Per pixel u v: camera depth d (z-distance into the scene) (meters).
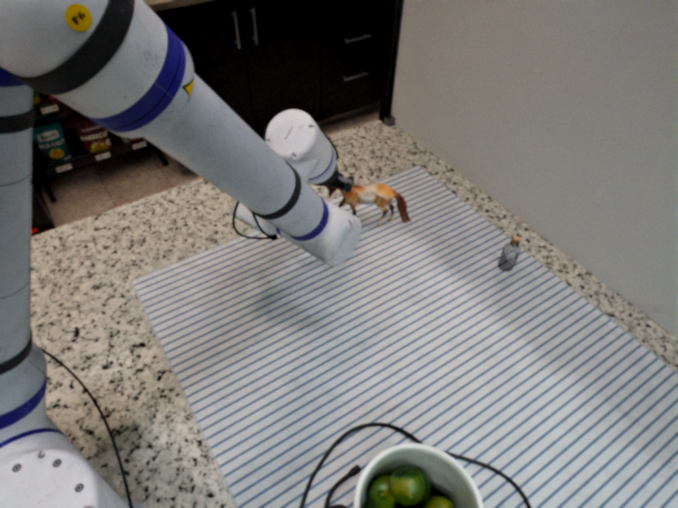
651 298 1.095
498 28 1.163
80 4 0.337
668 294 1.057
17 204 0.512
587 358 1.037
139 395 0.951
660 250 1.034
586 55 1.007
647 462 0.886
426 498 0.731
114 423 0.910
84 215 2.440
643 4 0.880
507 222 1.334
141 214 1.315
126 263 1.190
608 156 1.052
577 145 1.105
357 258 1.223
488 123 1.306
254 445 0.889
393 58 1.519
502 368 1.015
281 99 2.666
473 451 0.892
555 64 1.074
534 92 1.147
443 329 1.079
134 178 2.657
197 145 0.508
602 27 0.957
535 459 0.885
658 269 1.054
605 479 0.863
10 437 0.617
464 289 1.162
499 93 1.236
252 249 1.234
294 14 2.395
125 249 1.223
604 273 1.177
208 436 0.898
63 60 0.352
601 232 1.140
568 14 1.005
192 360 1.008
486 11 1.173
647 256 1.064
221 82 2.400
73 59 0.353
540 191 1.246
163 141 0.488
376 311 1.109
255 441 0.894
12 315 0.567
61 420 0.911
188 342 1.038
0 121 0.455
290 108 2.739
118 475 0.846
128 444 0.884
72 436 0.891
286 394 0.961
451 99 1.389
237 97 2.504
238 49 2.343
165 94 0.426
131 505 0.714
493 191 1.389
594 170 1.093
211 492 0.831
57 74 0.359
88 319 1.072
